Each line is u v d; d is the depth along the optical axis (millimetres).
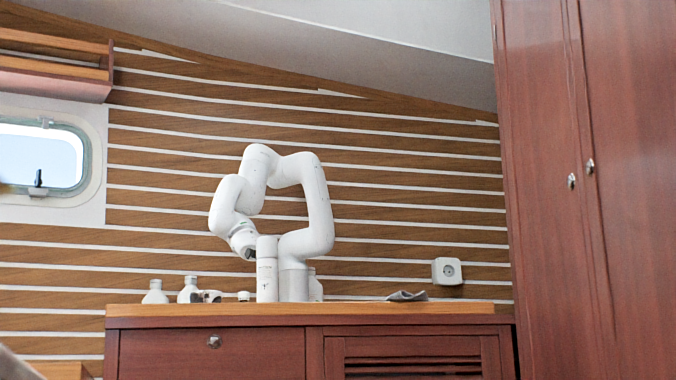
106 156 2672
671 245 1546
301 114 2927
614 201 1740
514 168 2236
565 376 1948
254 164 2479
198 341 2106
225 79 2878
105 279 2578
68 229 2573
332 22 2654
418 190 2985
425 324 2194
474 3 2739
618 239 1723
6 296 2466
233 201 2387
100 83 2568
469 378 2184
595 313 1801
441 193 3008
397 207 2946
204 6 2590
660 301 1579
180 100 2805
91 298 2550
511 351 2215
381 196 2938
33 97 2633
